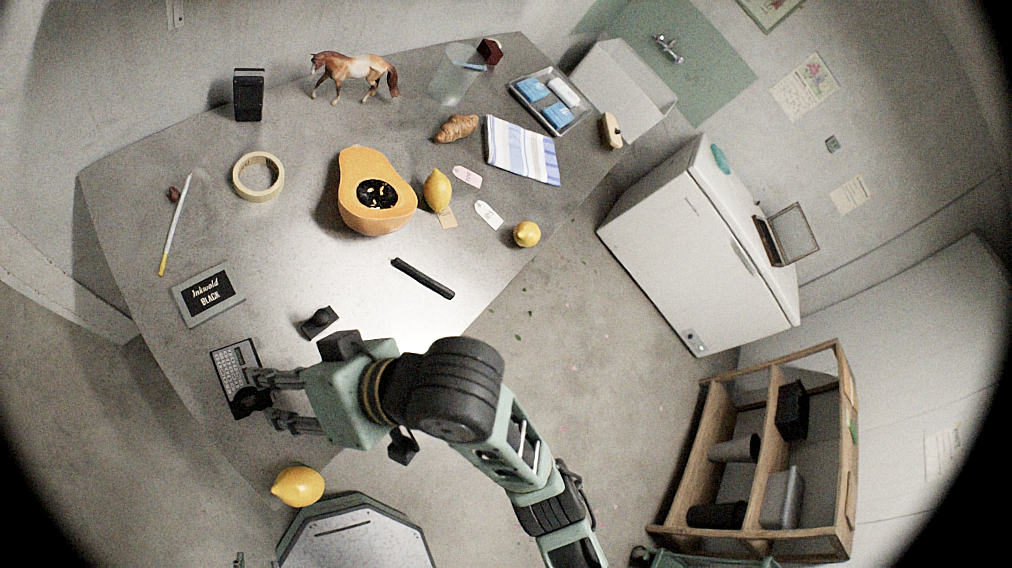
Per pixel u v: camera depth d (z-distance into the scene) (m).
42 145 0.290
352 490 1.032
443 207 0.717
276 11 0.535
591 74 2.029
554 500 0.365
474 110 0.966
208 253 0.472
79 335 0.740
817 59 1.556
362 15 0.722
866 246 1.757
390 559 0.774
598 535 1.331
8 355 0.501
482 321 1.674
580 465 1.509
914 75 1.145
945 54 0.933
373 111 0.787
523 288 1.886
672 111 2.349
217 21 0.451
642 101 1.918
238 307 0.463
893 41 1.165
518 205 0.869
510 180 0.899
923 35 1.001
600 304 2.116
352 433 0.261
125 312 0.767
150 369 0.865
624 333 2.099
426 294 0.640
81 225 0.455
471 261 0.724
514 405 0.314
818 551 0.806
